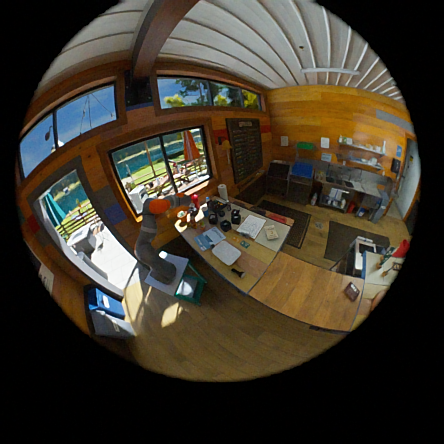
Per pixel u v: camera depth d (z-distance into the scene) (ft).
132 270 4.724
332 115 4.874
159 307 2.813
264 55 2.854
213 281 4.426
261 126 8.279
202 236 3.555
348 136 4.442
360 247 1.398
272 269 2.075
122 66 1.702
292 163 8.847
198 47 2.287
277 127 9.104
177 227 4.119
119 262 5.075
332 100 4.258
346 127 4.309
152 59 1.423
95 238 6.538
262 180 9.990
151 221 2.483
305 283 1.384
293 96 6.585
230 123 5.838
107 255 5.369
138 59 1.192
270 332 1.315
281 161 9.695
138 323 1.489
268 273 2.009
